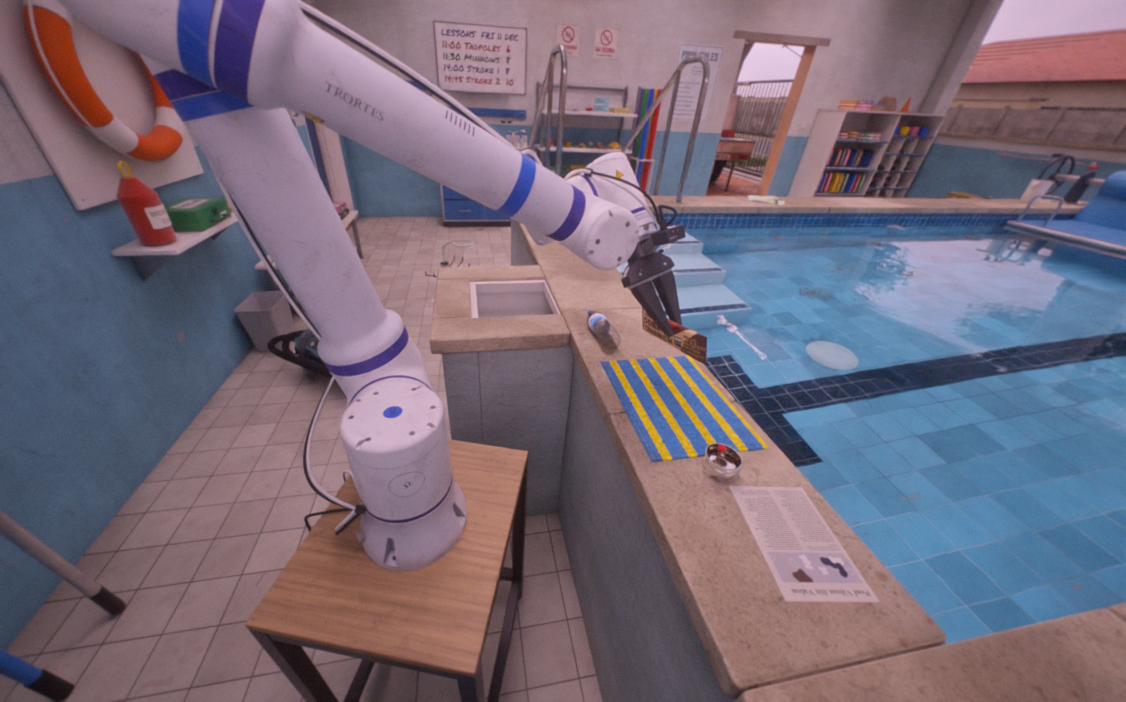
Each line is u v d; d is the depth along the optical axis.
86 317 1.390
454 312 1.132
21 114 1.217
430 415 0.617
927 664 0.454
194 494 1.545
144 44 0.339
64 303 1.318
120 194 1.436
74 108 1.310
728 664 0.448
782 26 4.688
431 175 0.496
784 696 0.423
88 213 1.420
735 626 0.478
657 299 0.768
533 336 1.052
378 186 4.856
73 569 1.071
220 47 0.345
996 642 0.476
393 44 4.153
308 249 0.572
